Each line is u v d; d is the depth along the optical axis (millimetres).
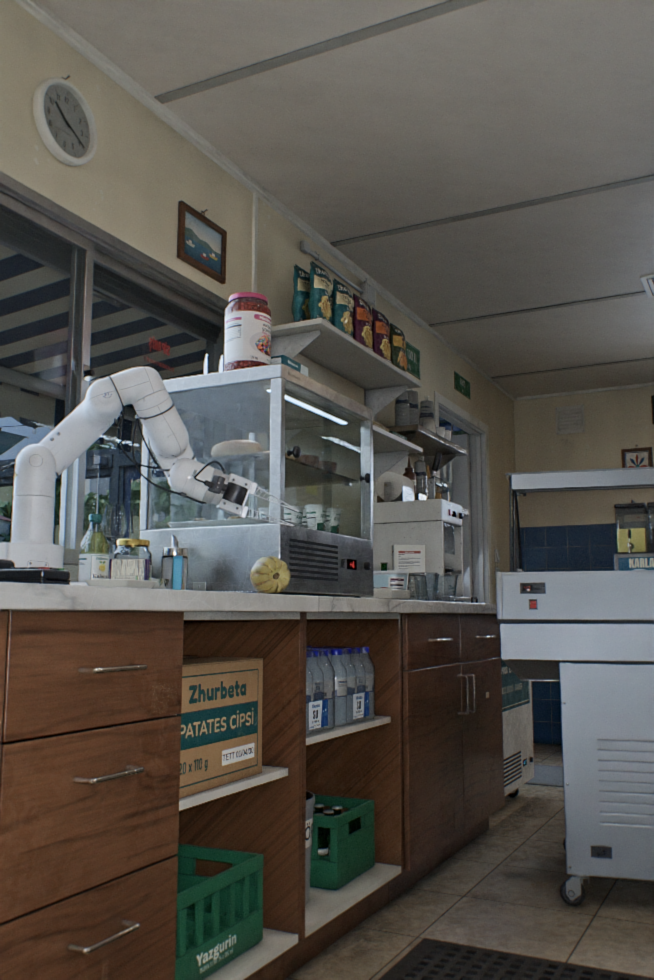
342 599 2326
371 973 2169
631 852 2600
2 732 1328
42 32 2323
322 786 2827
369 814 2659
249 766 2049
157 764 1642
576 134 2921
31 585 1358
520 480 3031
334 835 2457
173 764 1685
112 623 1555
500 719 3635
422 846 2788
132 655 1598
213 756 1918
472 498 5731
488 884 2889
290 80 2629
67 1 2292
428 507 3579
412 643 2817
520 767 4099
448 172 3173
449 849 3205
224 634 2300
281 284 3409
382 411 4232
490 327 4878
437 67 2565
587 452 6175
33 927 1353
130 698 1586
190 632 2349
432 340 4941
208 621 2328
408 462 4195
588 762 2665
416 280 4195
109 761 1527
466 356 5424
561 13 2335
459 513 3740
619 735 2652
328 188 3293
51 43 2351
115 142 2564
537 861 3160
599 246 3807
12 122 2208
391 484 3735
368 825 2648
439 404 4981
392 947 2339
